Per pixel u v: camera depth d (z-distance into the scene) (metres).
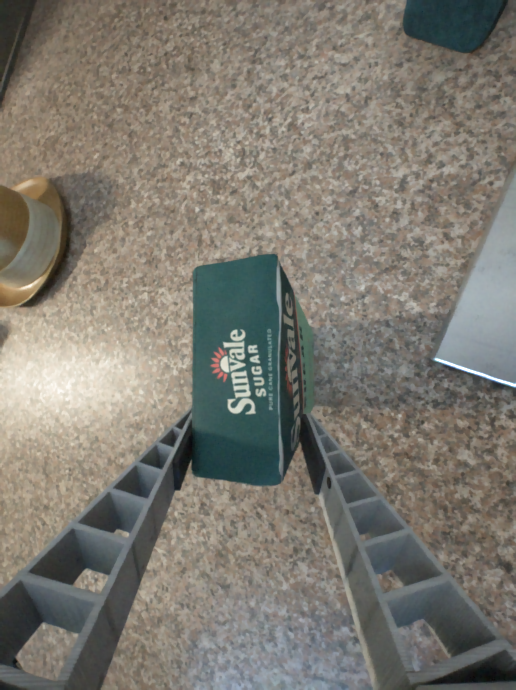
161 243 0.324
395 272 0.227
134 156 0.354
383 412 0.221
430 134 0.226
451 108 0.222
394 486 0.213
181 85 0.334
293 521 0.240
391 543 0.055
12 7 0.542
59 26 0.449
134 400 0.318
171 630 0.275
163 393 0.304
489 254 0.195
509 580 0.183
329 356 0.241
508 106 0.207
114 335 0.339
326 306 0.245
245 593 0.250
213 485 0.271
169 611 0.277
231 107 0.303
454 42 0.219
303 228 0.260
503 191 0.199
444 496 0.201
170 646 0.273
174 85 0.339
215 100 0.313
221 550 0.262
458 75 0.222
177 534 0.282
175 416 0.295
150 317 0.320
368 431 0.224
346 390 0.233
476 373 0.193
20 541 0.372
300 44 0.278
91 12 0.419
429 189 0.223
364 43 0.253
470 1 0.193
